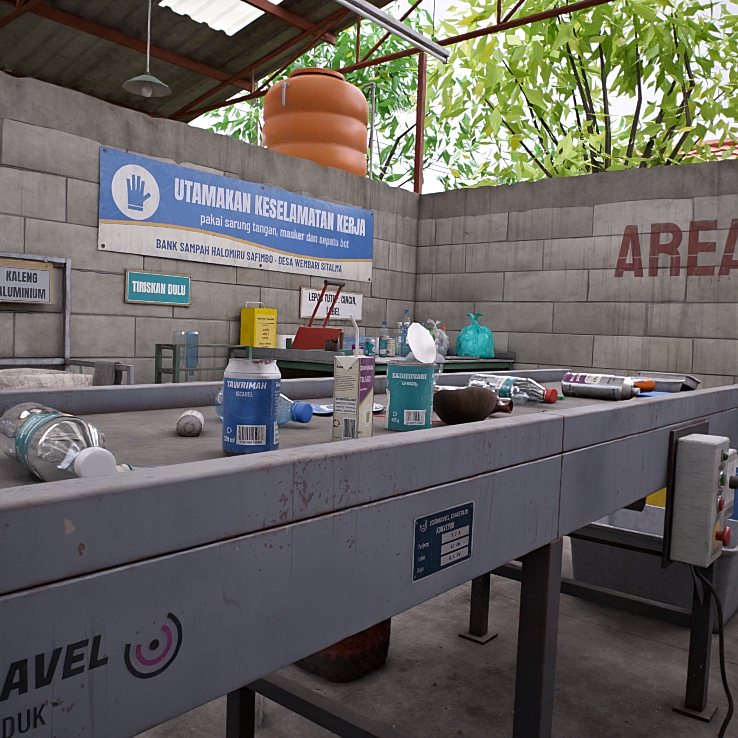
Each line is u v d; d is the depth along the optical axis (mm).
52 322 3263
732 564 2266
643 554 2419
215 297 3979
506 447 872
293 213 4388
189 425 944
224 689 545
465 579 816
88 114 3326
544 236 4757
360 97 5187
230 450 800
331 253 4676
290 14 6059
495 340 5013
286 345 3903
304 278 4512
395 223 5203
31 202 3150
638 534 2406
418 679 1938
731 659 2116
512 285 4917
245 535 553
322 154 5033
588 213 4557
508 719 1746
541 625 1004
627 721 1751
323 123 5021
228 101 6914
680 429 1424
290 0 5942
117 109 3441
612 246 4460
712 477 1356
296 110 5036
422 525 739
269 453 609
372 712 1758
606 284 4491
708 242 4092
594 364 4552
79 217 3330
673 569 2358
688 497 1384
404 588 723
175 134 3706
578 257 4606
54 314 3271
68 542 439
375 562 682
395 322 5277
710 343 4100
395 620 2336
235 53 6632
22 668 419
